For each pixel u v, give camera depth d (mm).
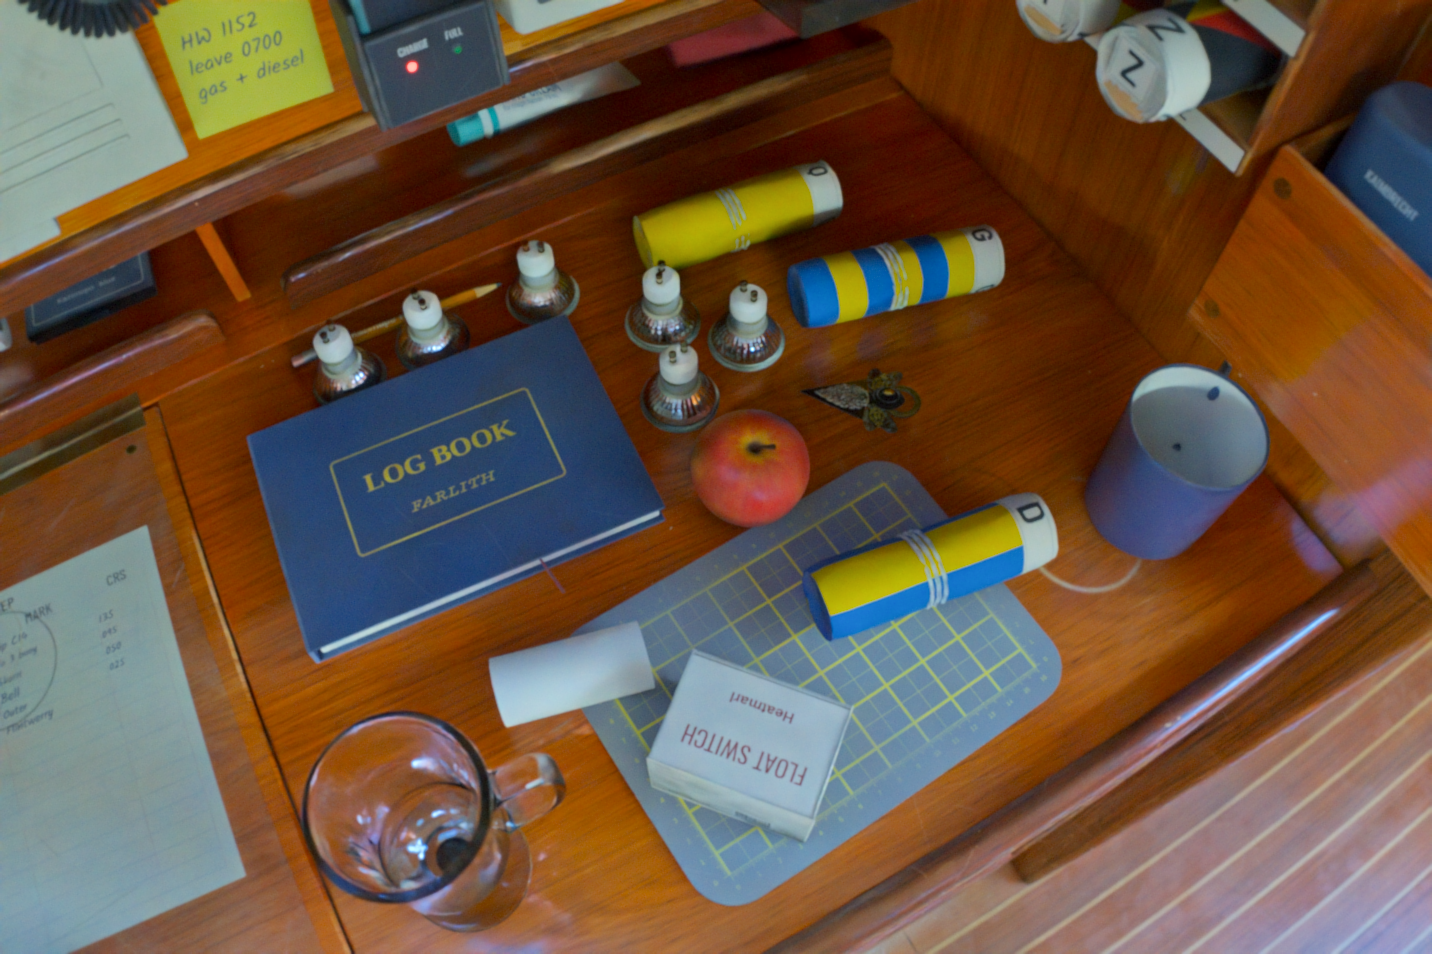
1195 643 578
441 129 789
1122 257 675
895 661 573
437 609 590
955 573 556
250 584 600
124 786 539
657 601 592
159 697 565
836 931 481
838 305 657
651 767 505
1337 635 619
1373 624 585
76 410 664
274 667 575
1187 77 385
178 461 643
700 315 694
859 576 549
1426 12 392
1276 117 401
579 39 562
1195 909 1282
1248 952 1251
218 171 515
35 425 653
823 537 610
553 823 533
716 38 797
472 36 485
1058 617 587
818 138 779
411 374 652
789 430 581
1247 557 604
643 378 670
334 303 704
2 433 641
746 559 604
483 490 611
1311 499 608
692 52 795
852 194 749
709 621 585
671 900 514
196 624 587
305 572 585
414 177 763
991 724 554
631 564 606
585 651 538
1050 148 690
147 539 615
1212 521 565
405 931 505
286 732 556
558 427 632
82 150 443
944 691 564
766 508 572
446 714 562
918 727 554
